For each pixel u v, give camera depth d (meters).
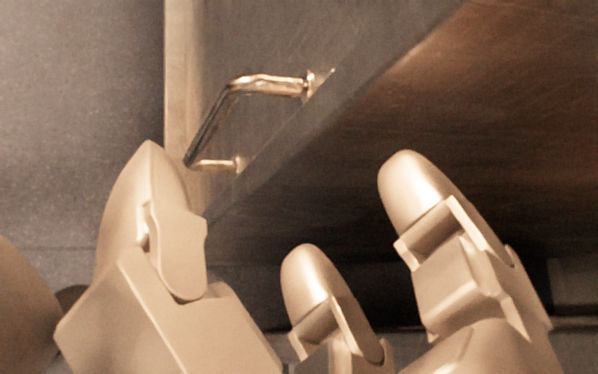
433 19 0.152
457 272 0.152
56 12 0.877
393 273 0.974
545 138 0.257
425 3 0.156
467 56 0.170
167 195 0.126
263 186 0.314
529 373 0.112
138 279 0.101
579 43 0.166
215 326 0.106
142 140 0.875
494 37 0.159
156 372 0.097
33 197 0.799
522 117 0.227
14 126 0.813
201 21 0.627
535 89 0.199
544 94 0.204
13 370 0.182
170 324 0.098
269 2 0.380
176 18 0.755
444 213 0.176
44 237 0.791
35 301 0.231
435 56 0.168
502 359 0.110
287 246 0.568
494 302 0.146
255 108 0.406
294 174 0.293
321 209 0.389
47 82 0.846
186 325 0.101
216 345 0.102
